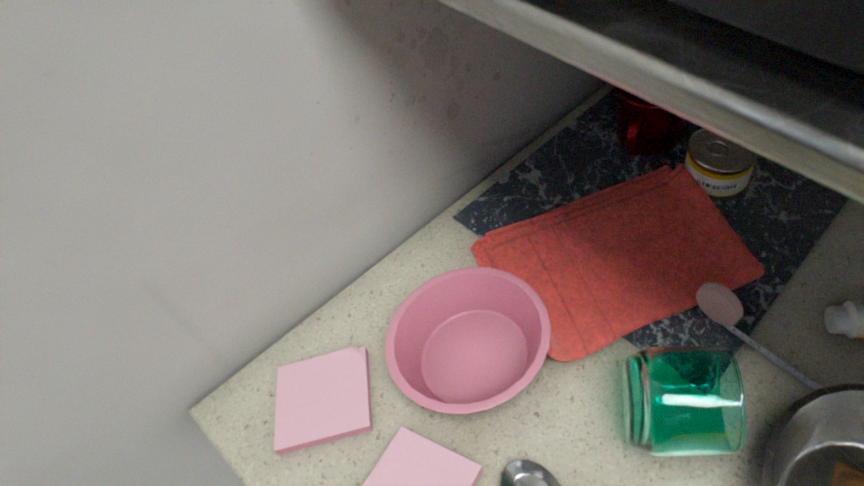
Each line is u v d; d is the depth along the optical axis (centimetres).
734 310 51.7
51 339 39.9
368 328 56.0
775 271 58.5
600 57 23.8
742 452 47.5
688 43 23.2
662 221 61.9
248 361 54.7
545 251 59.8
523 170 68.7
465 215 64.5
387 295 58.4
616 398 50.8
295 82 44.5
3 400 39.4
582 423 49.5
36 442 42.6
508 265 59.0
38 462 43.5
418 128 56.9
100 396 44.8
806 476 46.1
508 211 64.7
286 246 51.5
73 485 46.8
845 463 46.7
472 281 55.0
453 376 52.3
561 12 24.9
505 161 71.0
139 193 39.6
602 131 72.7
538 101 70.1
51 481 45.1
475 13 27.6
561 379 52.1
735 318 52.2
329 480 47.1
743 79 21.6
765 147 21.0
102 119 35.8
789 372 51.5
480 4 27.0
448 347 54.2
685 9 24.8
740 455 47.4
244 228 47.3
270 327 54.7
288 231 50.8
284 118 45.2
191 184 42.1
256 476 47.5
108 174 37.5
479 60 58.8
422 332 54.1
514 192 66.5
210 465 57.5
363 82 49.3
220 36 38.7
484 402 46.4
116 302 42.1
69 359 41.5
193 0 36.4
